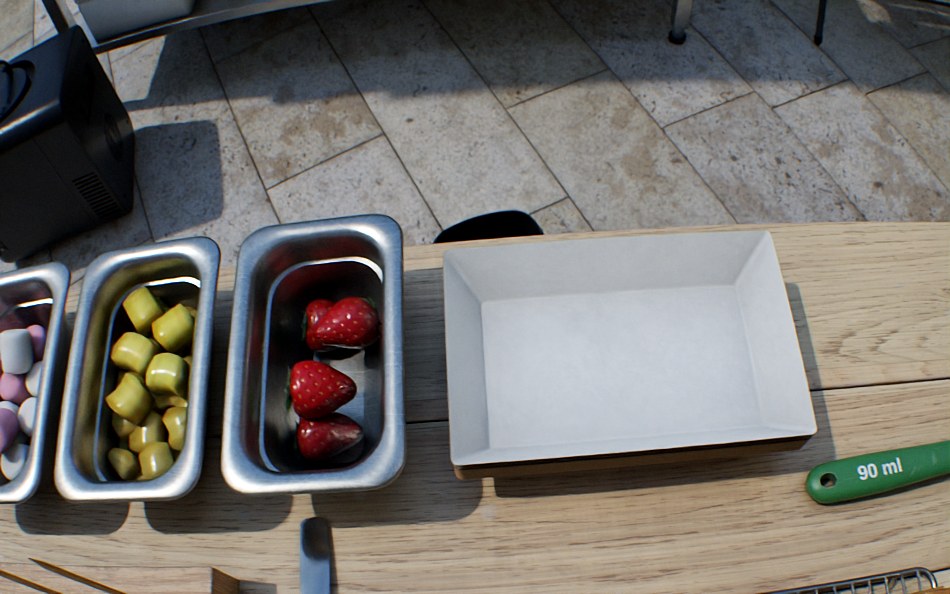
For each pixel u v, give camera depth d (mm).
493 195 1524
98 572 416
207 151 1609
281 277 493
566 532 465
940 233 537
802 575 448
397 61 1682
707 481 473
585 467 438
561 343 481
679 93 1617
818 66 1652
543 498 473
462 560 460
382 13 1753
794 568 450
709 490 471
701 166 1538
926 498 461
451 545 464
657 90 1622
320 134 1607
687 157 1548
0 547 468
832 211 1491
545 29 1706
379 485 413
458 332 461
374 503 475
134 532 472
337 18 1756
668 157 1548
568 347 479
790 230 540
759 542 457
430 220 1507
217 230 1524
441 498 475
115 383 483
